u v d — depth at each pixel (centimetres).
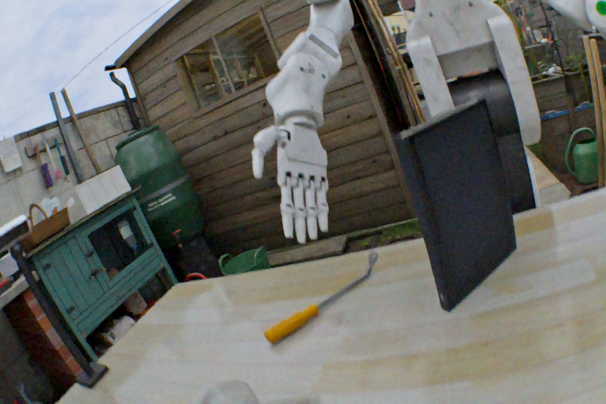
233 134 260.3
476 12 49.7
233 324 55.0
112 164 242.8
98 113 236.4
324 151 57.2
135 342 59.2
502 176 40.8
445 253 37.2
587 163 171.5
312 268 64.3
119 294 174.0
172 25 240.8
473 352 31.2
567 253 37.1
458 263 38.3
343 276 57.4
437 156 35.5
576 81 281.8
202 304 66.2
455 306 39.0
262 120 250.0
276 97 59.2
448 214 36.8
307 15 212.7
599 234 36.3
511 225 42.6
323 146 243.7
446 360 31.9
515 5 507.2
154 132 229.9
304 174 54.4
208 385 41.4
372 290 50.2
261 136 50.0
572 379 21.5
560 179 198.6
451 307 38.7
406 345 36.7
